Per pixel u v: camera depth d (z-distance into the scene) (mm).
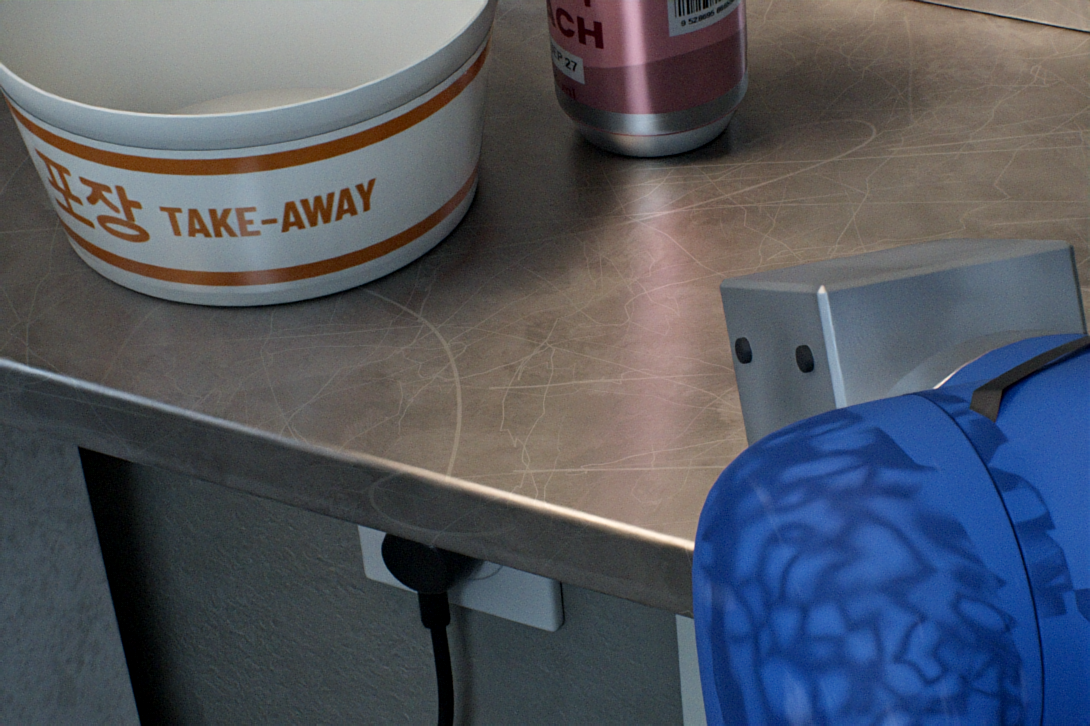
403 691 1314
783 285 640
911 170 881
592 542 764
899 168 882
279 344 831
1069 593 508
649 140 886
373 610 1290
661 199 877
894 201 868
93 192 829
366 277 849
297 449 797
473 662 1279
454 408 802
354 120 806
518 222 872
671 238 860
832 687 506
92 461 1320
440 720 1265
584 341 823
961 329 626
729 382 803
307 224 825
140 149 805
